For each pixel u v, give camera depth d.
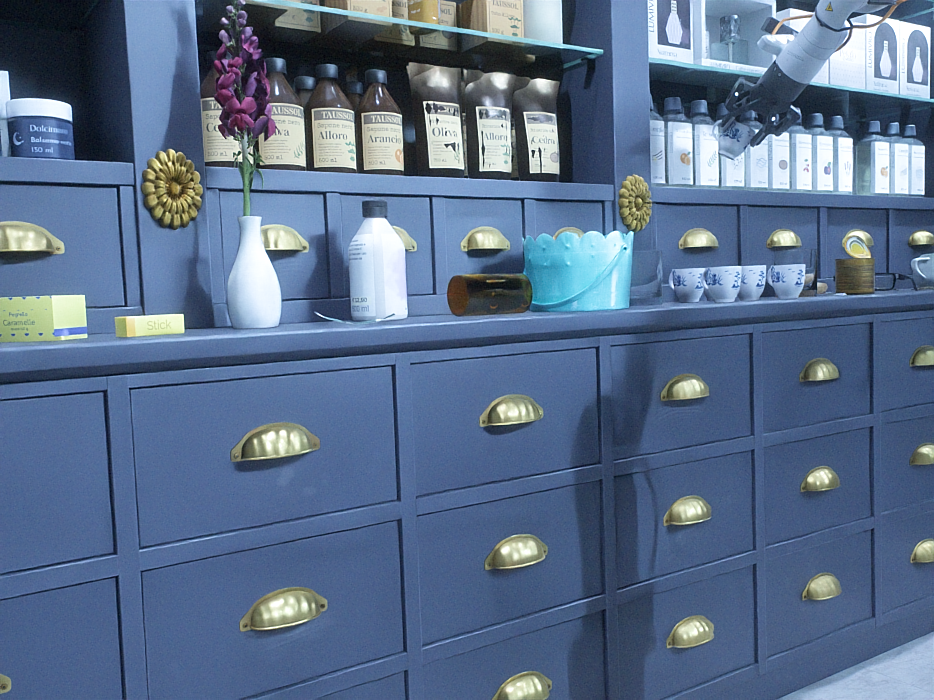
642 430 1.471
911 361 1.896
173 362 1.022
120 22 1.212
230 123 1.162
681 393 1.488
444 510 1.263
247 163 1.193
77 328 1.065
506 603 1.329
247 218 1.184
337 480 1.167
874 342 1.812
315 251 1.371
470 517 1.287
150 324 1.082
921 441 1.932
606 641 1.440
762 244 1.951
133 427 1.023
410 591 1.229
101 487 1.006
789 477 1.689
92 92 1.390
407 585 1.226
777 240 1.956
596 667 1.435
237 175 1.289
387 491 1.209
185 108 1.241
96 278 1.199
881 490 1.857
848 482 1.792
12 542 0.959
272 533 1.115
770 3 1.971
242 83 1.220
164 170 1.212
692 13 1.853
